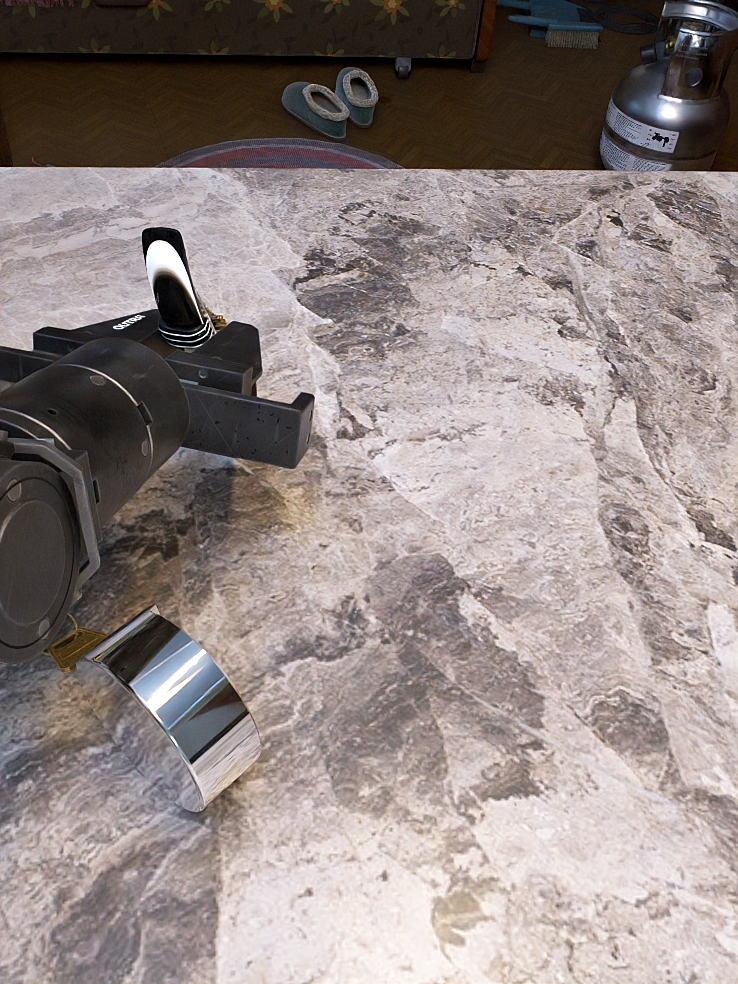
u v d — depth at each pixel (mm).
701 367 573
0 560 247
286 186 688
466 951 336
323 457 501
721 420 541
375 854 358
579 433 526
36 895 340
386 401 534
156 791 370
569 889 353
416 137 2292
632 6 2984
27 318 566
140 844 355
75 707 392
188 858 353
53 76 2400
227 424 374
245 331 445
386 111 2377
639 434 528
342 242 642
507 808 374
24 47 2337
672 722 405
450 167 2201
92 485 299
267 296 595
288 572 447
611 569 461
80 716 390
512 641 428
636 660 425
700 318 608
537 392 548
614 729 401
